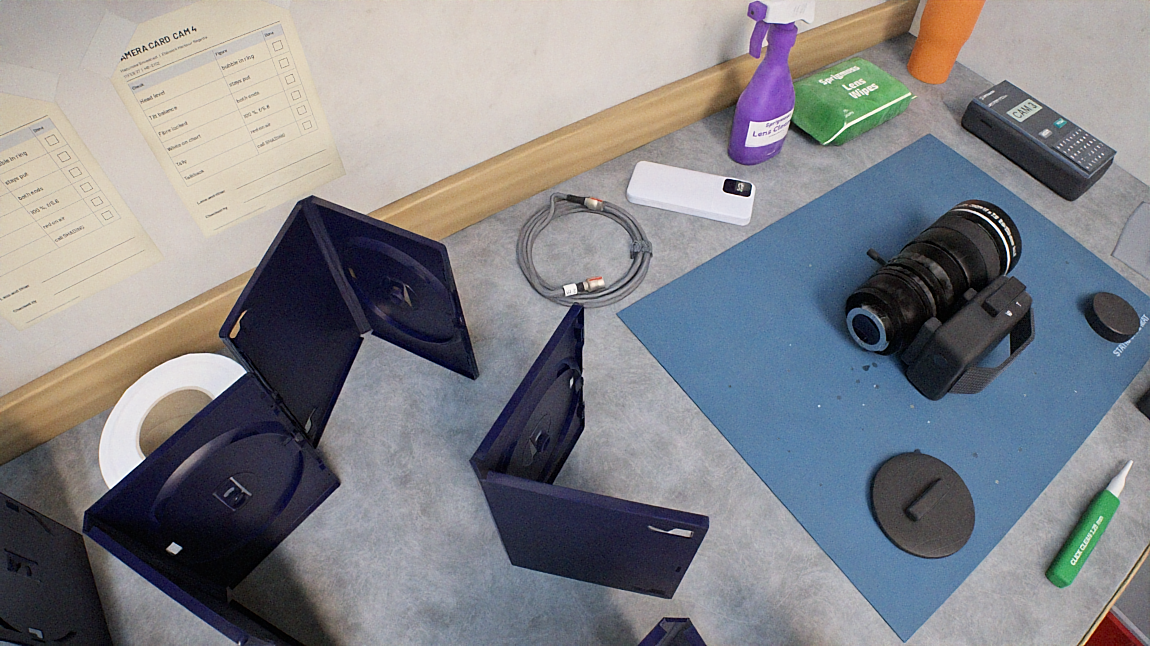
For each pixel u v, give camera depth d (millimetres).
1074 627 468
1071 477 549
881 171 804
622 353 639
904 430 582
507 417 386
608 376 623
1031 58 893
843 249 721
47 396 538
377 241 511
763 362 629
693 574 509
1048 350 635
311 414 596
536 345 645
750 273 698
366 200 656
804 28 895
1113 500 516
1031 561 504
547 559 472
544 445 484
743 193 755
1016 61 917
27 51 378
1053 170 774
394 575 507
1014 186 797
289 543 520
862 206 764
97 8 389
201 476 413
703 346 641
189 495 411
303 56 509
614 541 400
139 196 499
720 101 862
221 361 569
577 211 754
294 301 518
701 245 726
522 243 715
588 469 566
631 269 690
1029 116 810
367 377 622
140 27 414
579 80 717
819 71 948
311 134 564
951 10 835
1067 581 476
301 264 521
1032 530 521
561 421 526
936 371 570
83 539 512
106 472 499
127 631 468
